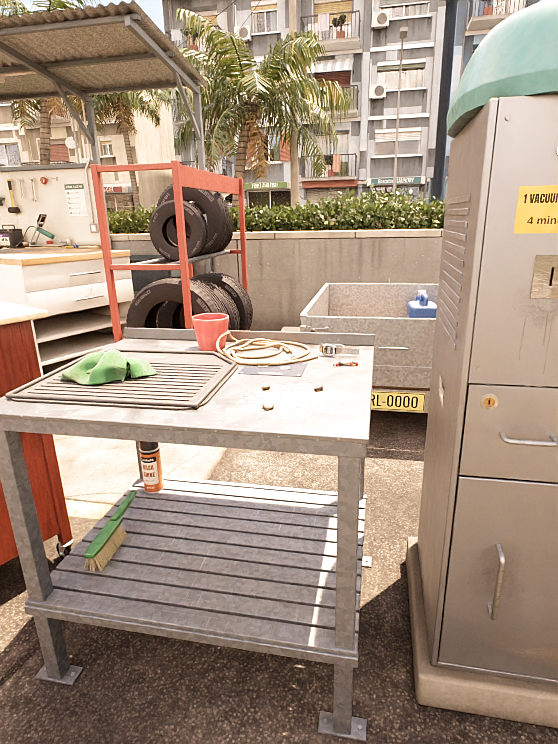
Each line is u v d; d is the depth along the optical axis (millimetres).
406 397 2346
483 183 781
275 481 2101
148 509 1484
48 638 1162
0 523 1390
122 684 1196
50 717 1120
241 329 3664
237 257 4516
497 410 893
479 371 878
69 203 4637
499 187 778
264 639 1014
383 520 1817
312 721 1098
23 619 1396
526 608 1018
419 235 4121
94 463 2288
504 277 819
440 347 1188
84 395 1022
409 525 1784
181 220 2509
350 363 1207
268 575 1192
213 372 1159
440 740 1053
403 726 1084
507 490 941
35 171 4605
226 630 1036
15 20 3058
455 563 1017
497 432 906
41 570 1113
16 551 1444
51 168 4536
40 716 1123
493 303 836
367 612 1397
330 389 1043
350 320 2273
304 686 1181
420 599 1312
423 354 2255
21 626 1372
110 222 5220
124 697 1163
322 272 4394
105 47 3415
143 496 1546
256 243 4430
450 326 1016
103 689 1184
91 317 3506
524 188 771
